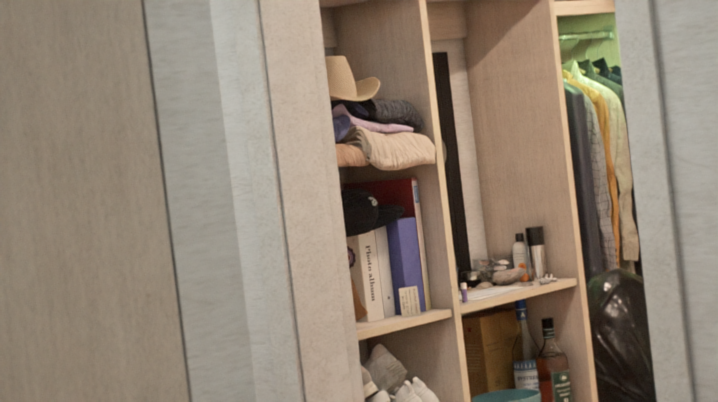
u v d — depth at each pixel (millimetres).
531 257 4683
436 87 4720
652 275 3045
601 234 5721
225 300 2060
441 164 4261
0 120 1843
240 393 2070
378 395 4072
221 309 2054
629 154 5859
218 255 2055
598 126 5715
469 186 4812
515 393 4678
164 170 2003
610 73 6050
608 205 5734
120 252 1951
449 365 4299
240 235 3767
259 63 3648
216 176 2059
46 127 1886
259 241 3709
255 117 3674
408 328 4377
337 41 4430
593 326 4896
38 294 1867
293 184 3689
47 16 1895
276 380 3722
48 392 1870
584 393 4679
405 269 4249
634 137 3038
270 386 3757
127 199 1963
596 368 4892
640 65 3013
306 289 3701
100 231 1933
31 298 1861
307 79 3735
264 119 3657
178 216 2013
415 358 4372
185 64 2033
